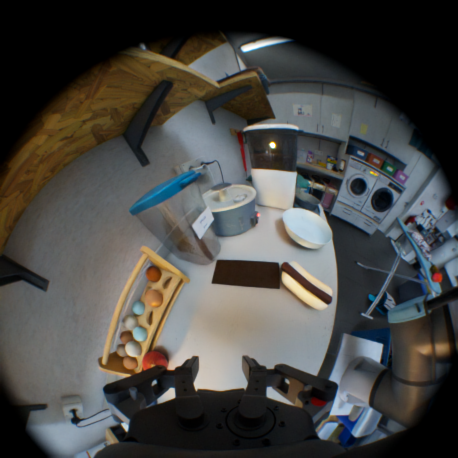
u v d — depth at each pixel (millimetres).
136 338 197
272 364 171
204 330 245
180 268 348
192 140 218
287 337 188
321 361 131
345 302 716
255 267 274
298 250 266
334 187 780
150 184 225
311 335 170
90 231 131
